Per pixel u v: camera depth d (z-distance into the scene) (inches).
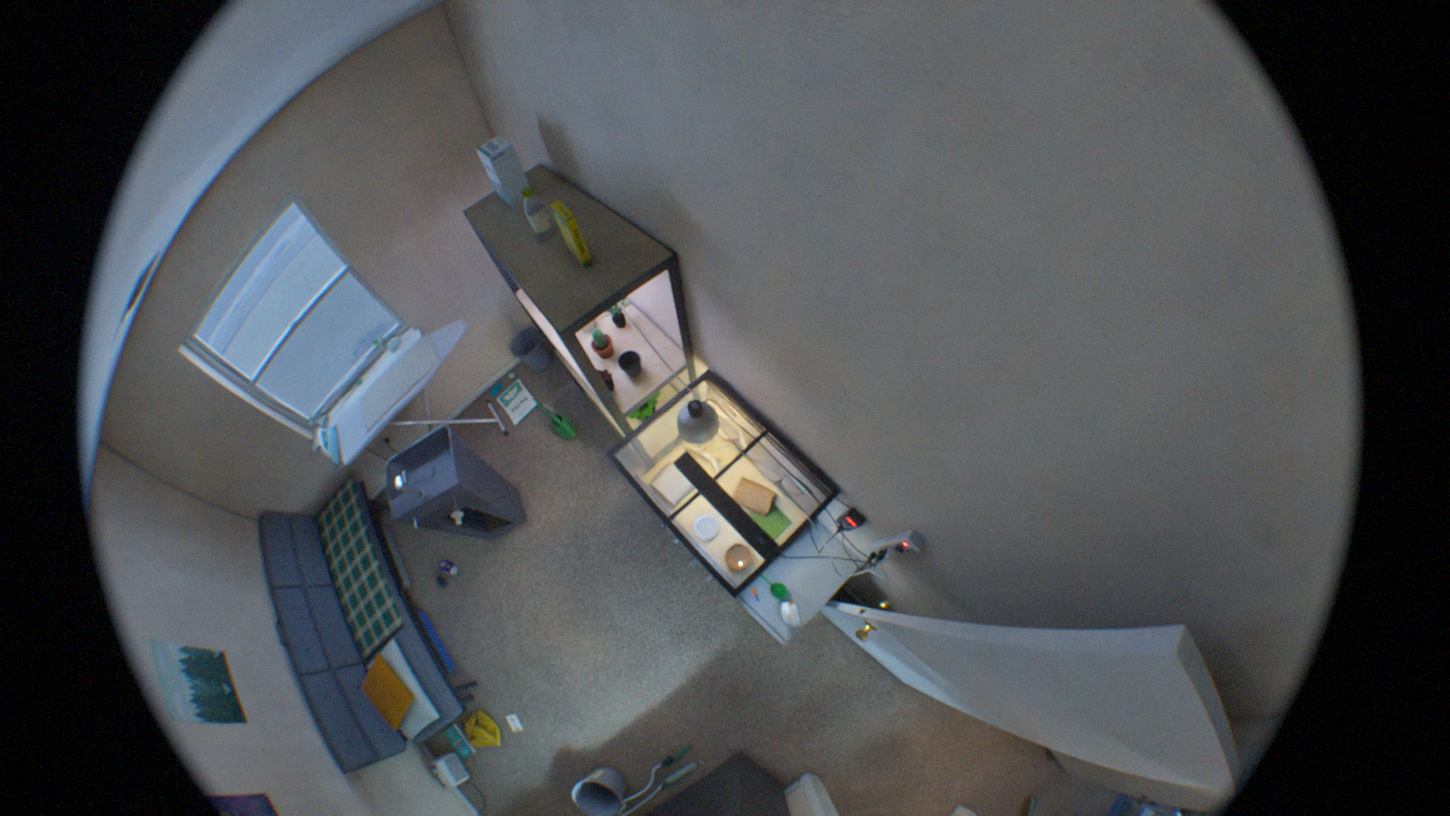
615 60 20.35
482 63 35.17
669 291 44.61
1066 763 43.49
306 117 22.96
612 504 88.40
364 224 46.87
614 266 35.67
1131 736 8.20
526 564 81.99
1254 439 4.30
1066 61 4.96
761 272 28.06
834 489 43.87
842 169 16.17
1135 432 10.71
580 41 20.56
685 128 21.91
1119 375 10.46
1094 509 14.85
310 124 24.57
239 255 26.53
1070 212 8.84
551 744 62.43
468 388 97.59
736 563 53.94
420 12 24.85
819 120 14.81
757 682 70.26
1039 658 14.12
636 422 72.07
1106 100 4.80
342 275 50.91
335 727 32.57
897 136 12.61
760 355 37.80
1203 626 7.47
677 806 50.19
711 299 37.68
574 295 34.26
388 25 20.23
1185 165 3.62
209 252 18.59
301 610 45.98
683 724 66.16
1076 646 11.10
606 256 36.40
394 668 50.62
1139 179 5.60
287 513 59.92
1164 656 5.55
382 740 40.36
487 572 80.75
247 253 28.47
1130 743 8.38
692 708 67.89
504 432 95.92
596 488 90.14
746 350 39.51
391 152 41.89
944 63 8.51
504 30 25.00
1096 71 4.33
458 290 75.56
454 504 62.27
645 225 37.12
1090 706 11.51
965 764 54.82
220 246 20.54
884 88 11.20
